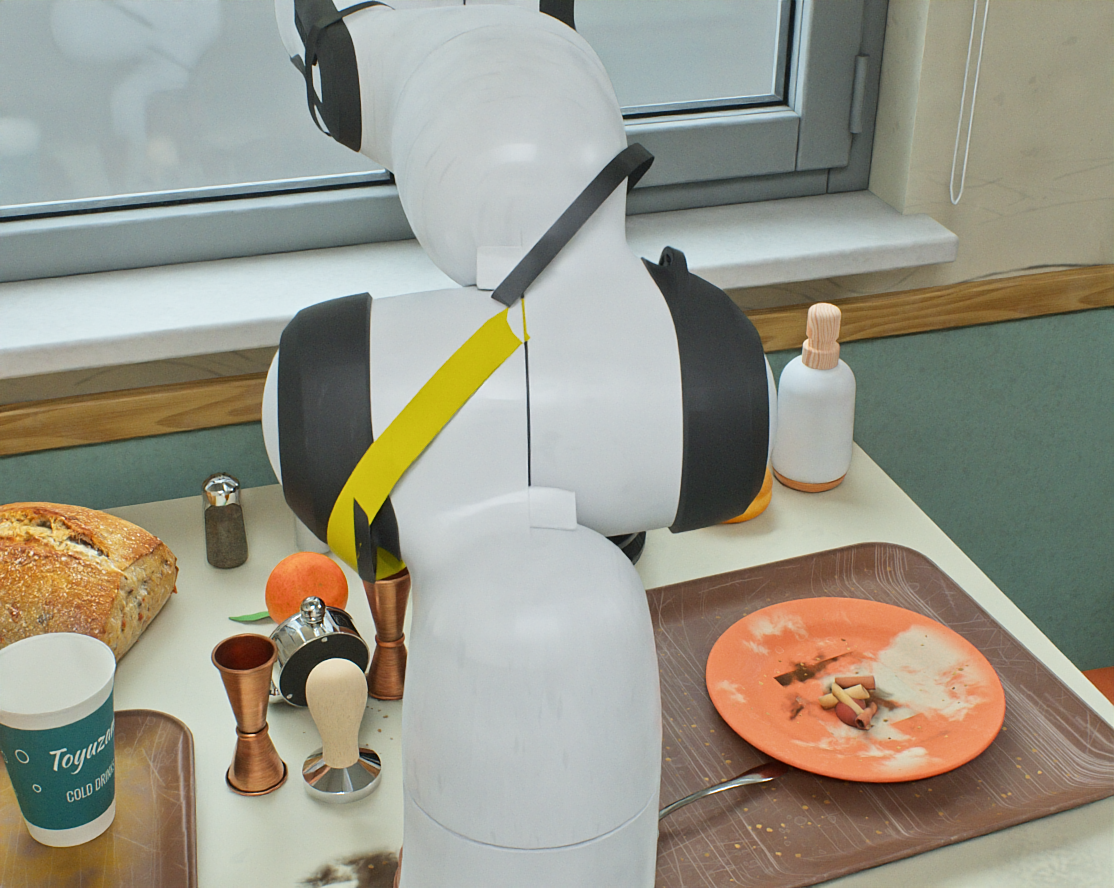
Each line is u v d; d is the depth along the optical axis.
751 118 1.668
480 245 0.687
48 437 1.512
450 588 0.634
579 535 0.653
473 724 0.630
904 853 1.117
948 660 1.312
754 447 0.673
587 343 0.665
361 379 0.654
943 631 1.340
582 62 0.740
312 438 0.655
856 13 1.644
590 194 0.679
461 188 0.679
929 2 1.604
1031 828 1.168
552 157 0.676
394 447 0.648
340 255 1.599
